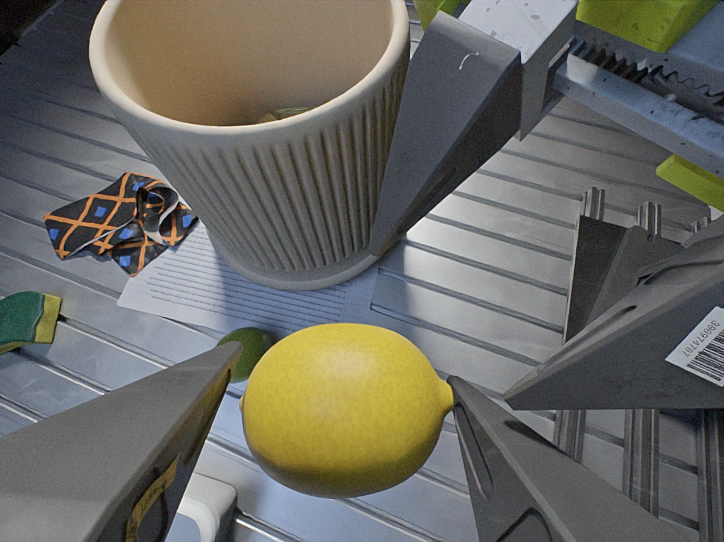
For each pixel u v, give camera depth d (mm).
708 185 75
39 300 354
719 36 53
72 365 352
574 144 462
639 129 70
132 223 400
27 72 533
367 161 211
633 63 76
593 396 60
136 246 404
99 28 187
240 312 371
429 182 77
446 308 369
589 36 67
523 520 57
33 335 341
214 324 367
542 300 371
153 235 403
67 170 454
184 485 63
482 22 67
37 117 494
